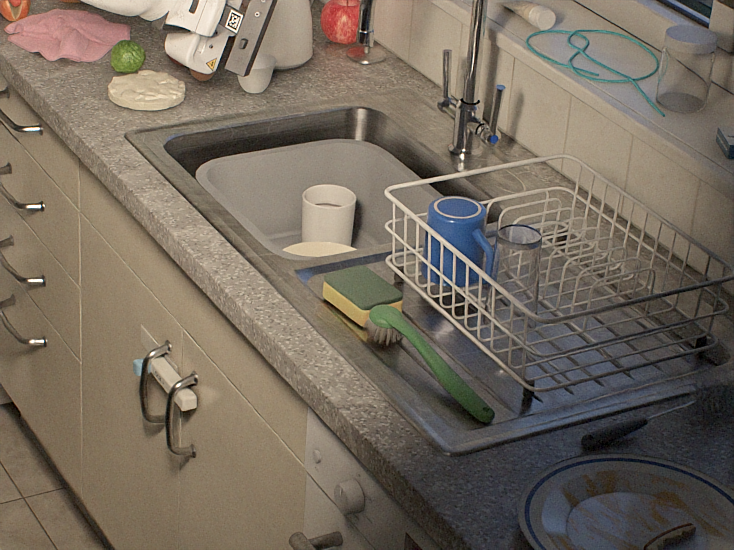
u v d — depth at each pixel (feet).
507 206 8.721
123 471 9.877
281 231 9.498
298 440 7.805
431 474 6.755
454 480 6.732
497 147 9.321
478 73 9.012
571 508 6.584
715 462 6.953
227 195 9.258
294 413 7.789
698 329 7.832
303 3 9.910
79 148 9.128
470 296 7.833
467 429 7.021
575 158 8.289
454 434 6.983
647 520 6.557
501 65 9.381
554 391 7.342
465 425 7.081
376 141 9.657
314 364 7.371
